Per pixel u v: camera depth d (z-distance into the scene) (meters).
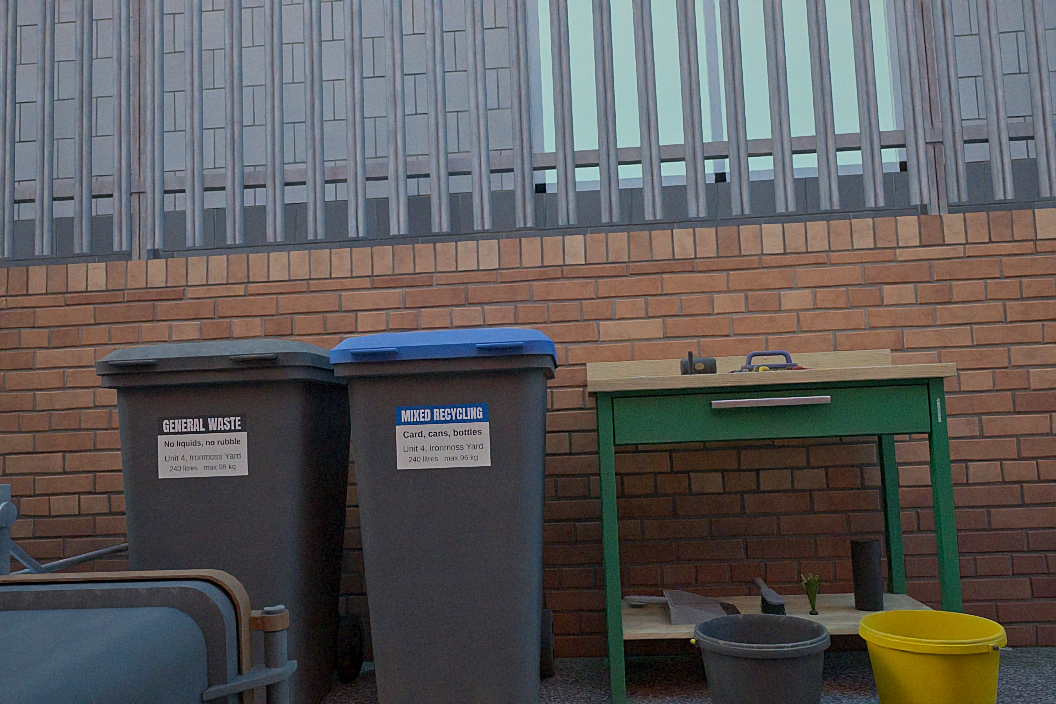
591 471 2.834
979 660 1.862
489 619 2.117
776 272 2.844
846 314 2.815
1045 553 2.709
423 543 2.132
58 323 3.019
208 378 2.171
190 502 2.183
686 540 2.797
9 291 3.042
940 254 2.807
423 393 2.153
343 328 2.939
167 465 2.192
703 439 2.331
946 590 2.249
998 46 2.896
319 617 2.392
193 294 2.991
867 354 2.761
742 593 2.765
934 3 2.930
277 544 2.164
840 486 2.770
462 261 2.927
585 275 2.891
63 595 1.179
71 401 2.992
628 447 2.832
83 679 0.952
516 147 2.994
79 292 3.026
